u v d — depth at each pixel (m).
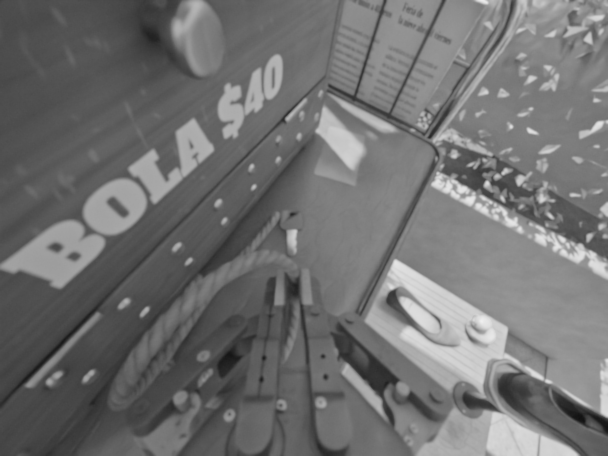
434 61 0.356
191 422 0.094
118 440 0.158
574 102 0.537
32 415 0.120
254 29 0.126
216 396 0.169
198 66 0.081
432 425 0.094
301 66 0.191
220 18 0.105
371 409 0.093
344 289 0.224
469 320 0.731
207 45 0.080
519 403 0.430
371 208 0.271
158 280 0.159
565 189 0.720
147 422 0.087
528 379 0.423
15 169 0.070
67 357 0.122
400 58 0.376
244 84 0.140
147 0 0.078
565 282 0.754
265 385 0.094
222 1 0.102
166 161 0.117
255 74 0.144
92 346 0.134
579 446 0.419
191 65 0.079
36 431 0.128
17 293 0.086
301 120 0.240
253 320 0.134
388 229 0.264
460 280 1.013
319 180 0.281
